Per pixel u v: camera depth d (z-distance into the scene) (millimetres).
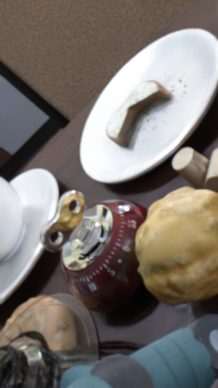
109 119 564
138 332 414
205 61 521
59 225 437
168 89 546
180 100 520
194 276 346
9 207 568
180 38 571
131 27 927
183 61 554
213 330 193
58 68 969
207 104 473
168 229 354
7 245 566
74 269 437
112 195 534
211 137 474
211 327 194
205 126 489
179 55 565
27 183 646
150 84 545
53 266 542
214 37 522
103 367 180
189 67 540
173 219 358
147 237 360
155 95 542
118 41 938
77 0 918
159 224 359
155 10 912
